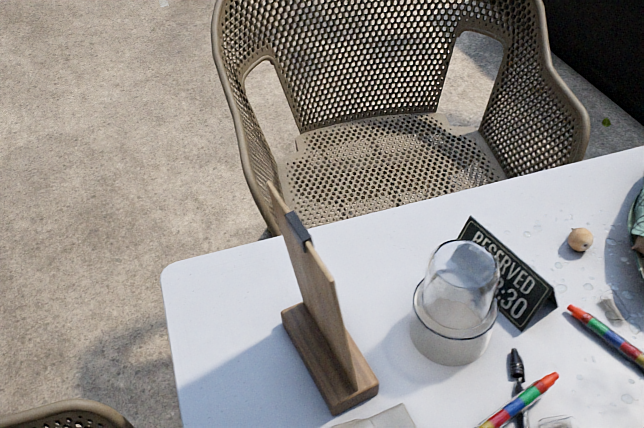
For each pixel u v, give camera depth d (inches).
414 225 29.45
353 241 28.91
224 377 24.43
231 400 23.77
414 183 47.64
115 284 63.93
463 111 81.05
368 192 47.15
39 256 66.81
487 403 23.34
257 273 27.84
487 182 47.32
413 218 29.76
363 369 23.43
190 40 94.80
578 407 23.12
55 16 101.02
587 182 30.99
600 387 23.62
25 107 84.77
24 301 62.87
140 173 75.10
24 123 82.41
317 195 47.02
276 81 86.90
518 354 24.27
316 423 23.04
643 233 26.06
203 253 66.33
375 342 25.26
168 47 93.68
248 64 45.87
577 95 82.52
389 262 28.01
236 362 24.86
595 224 29.12
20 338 59.93
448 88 84.49
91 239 68.20
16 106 84.99
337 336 20.61
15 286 64.19
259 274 27.80
